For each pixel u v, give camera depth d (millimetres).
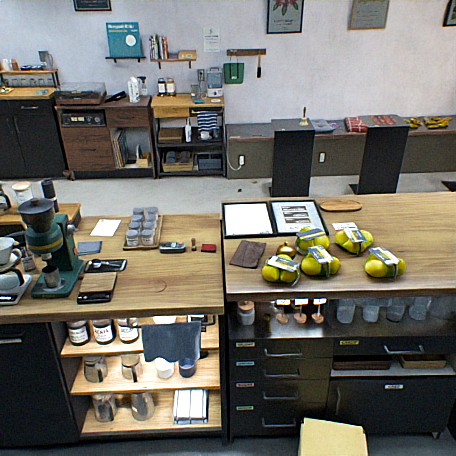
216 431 2111
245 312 1849
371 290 1667
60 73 4660
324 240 1843
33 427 2030
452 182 4569
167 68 4652
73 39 4501
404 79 4776
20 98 4375
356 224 2071
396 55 4652
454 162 4755
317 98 4846
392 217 2120
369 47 4605
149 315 1688
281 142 4039
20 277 1718
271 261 1709
